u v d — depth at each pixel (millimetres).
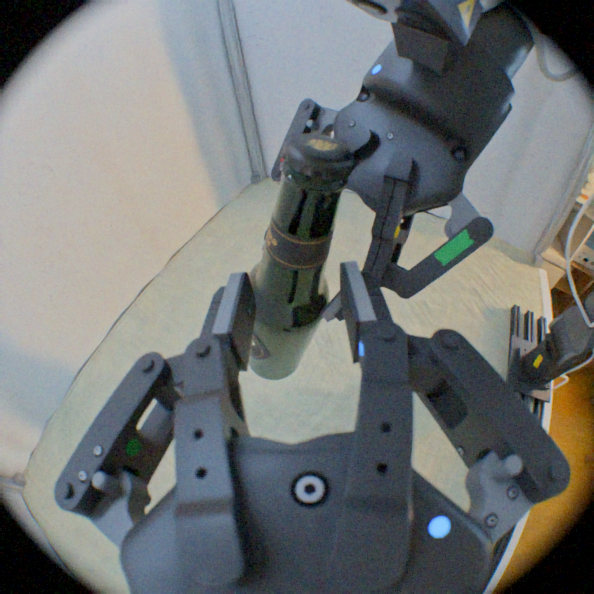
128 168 506
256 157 859
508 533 230
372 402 53
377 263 133
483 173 553
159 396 74
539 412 349
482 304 536
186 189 690
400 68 82
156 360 74
